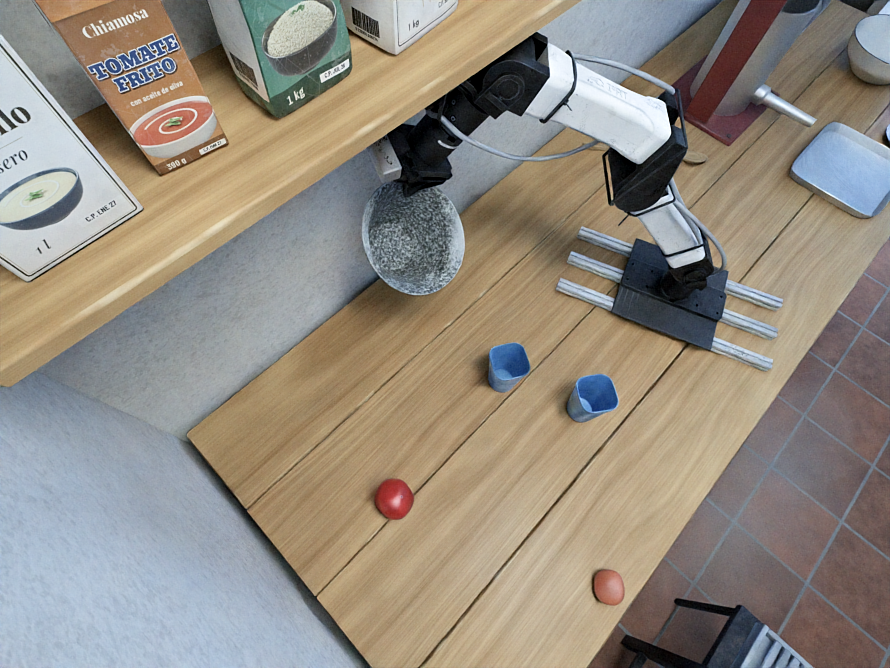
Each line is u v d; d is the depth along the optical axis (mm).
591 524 783
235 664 413
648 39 1238
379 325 926
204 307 675
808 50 1327
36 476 378
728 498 1564
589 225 1047
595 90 542
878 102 1244
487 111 544
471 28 467
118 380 647
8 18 337
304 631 626
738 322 932
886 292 1927
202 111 357
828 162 1143
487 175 1068
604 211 1065
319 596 727
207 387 813
